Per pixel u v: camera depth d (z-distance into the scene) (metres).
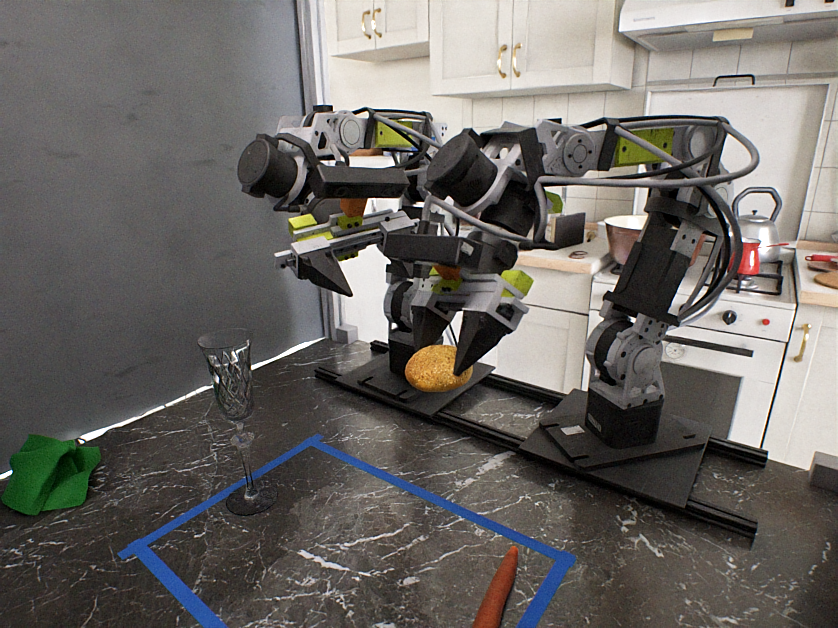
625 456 0.698
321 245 0.593
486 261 0.530
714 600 0.516
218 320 1.009
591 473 0.681
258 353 1.104
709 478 0.702
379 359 1.051
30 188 0.716
